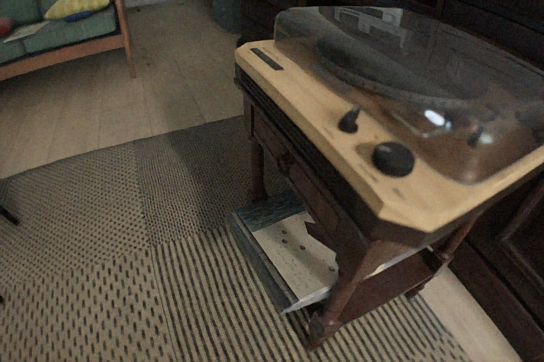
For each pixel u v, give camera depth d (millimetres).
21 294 668
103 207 926
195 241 838
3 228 834
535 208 503
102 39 1507
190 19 2839
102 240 827
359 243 301
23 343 568
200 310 684
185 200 957
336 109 315
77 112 1421
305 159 349
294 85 358
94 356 574
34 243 801
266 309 689
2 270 715
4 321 601
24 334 585
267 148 508
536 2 408
